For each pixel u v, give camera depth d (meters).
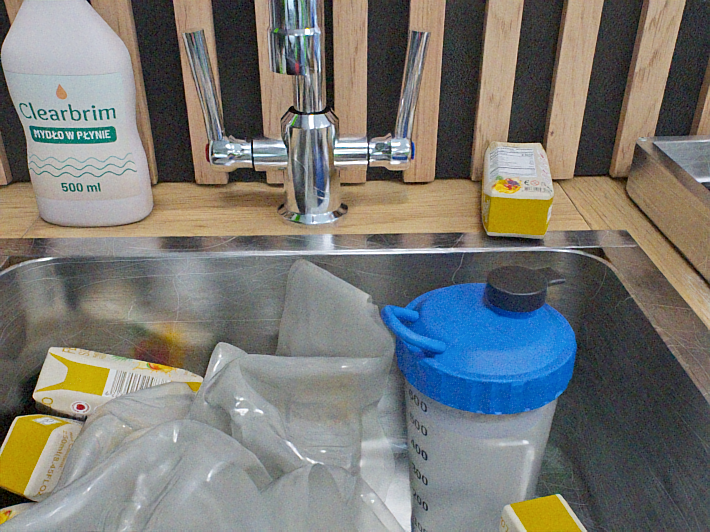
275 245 0.514
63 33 0.483
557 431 0.571
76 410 0.492
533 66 0.579
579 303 0.520
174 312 0.524
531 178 0.512
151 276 0.510
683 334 0.420
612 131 0.606
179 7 0.539
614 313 0.484
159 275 0.510
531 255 0.512
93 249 0.509
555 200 0.585
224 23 0.557
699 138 0.572
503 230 0.514
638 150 0.565
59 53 0.484
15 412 0.500
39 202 0.539
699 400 0.380
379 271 0.514
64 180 0.523
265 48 0.554
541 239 0.522
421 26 0.550
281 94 0.571
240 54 0.568
